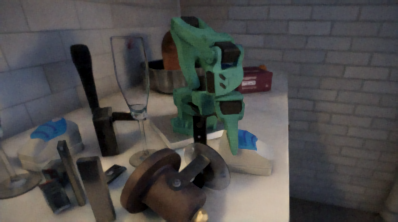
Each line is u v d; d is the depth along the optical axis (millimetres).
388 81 1135
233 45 358
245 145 370
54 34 575
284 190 357
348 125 1287
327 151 1393
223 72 350
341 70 1171
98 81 736
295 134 1401
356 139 1311
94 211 285
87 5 657
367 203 1481
